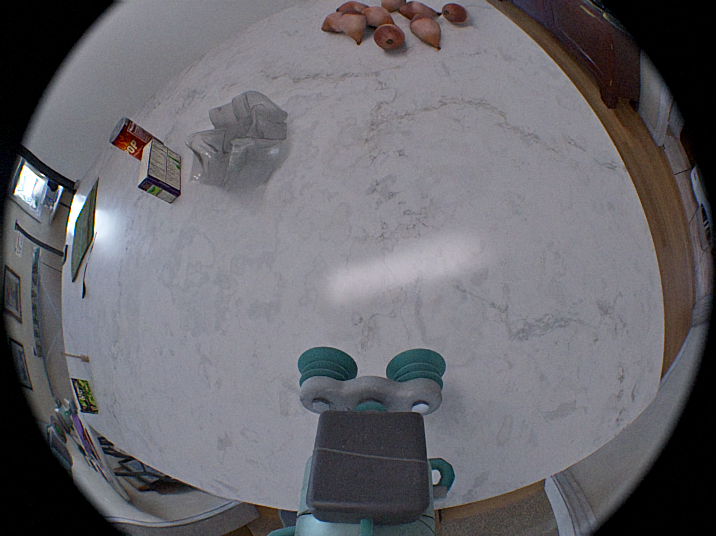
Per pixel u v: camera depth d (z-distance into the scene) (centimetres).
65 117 35.3
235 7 41.8
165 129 47.4
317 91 35.7
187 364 32.9
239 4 41.2
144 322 37.2
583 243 22.5
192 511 76.8
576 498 37.1
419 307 26.2
